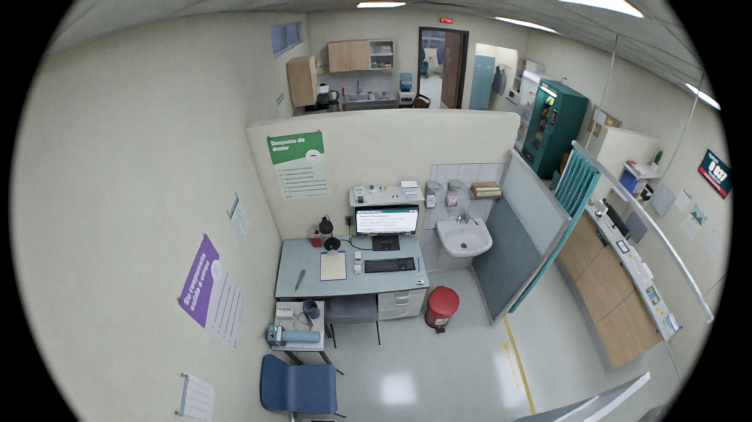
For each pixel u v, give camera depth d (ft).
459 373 6.898
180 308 2.765
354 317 6.232
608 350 5.748
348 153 6.352
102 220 1.612
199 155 3.654
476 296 9.028
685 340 4.085
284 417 5.396
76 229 1.249
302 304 6.645
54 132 0.931
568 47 11.104
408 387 6.706
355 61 15.247
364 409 6.207
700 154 4.089
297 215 7.567
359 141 6.157
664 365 4.481
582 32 4.586
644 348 4.090
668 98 5.247
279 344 5.429
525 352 7.066
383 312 7.823
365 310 7.366
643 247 7.843
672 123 5.381
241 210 5.310
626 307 5.353
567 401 5.290
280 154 6.166
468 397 6.236
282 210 7.389
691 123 4.282
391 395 6.535
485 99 20.653
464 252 7.231
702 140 3.857
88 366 0.993
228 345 3.825
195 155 3.530
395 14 14.019
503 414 5.580
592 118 10.824
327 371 5.920
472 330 8.012
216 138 4.232
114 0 0.692
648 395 3.964
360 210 7.084
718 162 3.125
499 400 5.972
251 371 4.438
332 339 8.031
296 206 7.335
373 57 16.009
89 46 1.087
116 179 1.836
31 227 0.722
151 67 2.187
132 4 0.961
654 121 6.457
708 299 3.383
